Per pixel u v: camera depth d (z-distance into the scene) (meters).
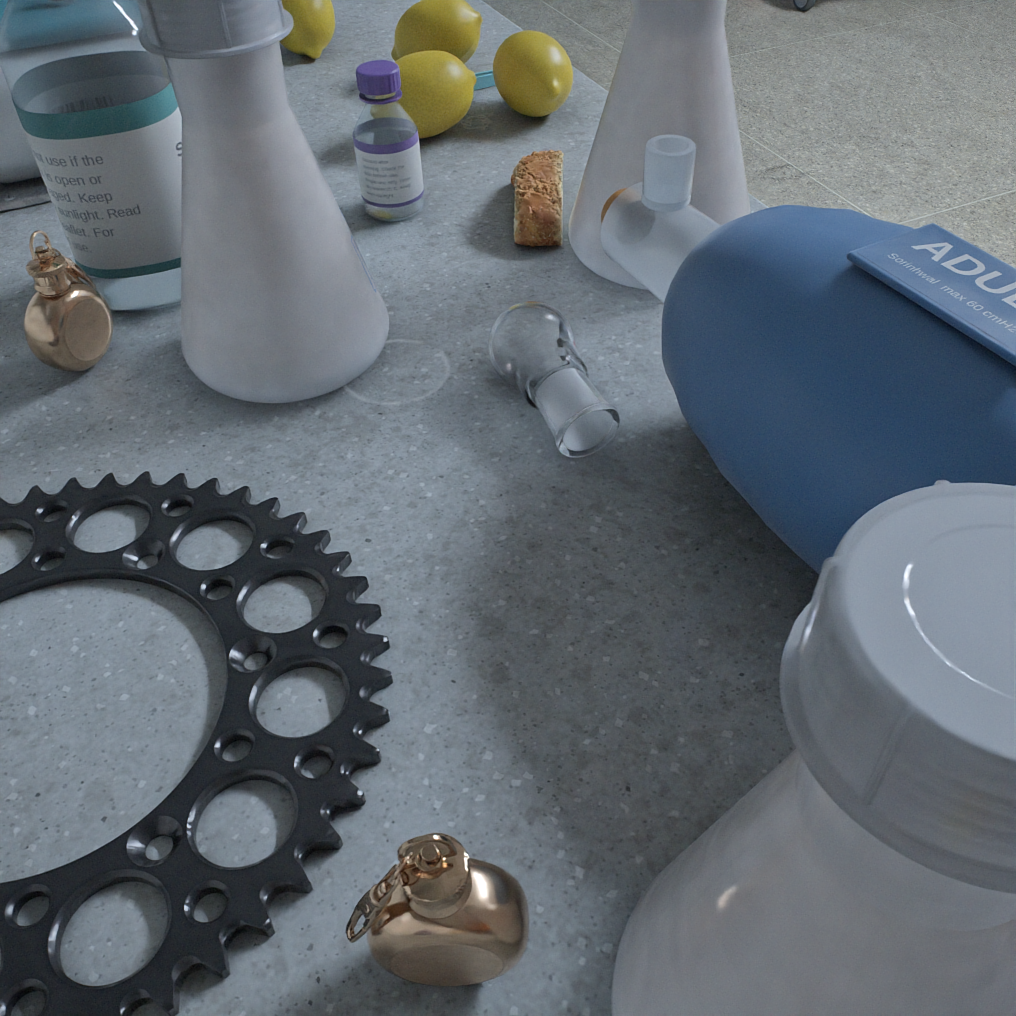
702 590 0.380
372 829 0.313
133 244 0.501
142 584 0.391
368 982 0.279
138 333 0.519
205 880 0.296
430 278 0.550
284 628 0.373
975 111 2.806
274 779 0.322
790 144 2.690
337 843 0.305
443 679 0.354
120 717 0.346
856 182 2.520
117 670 0.361
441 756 0.331
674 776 0.323
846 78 3.006
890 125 2.757
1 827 0.317
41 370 0.498
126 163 0.474
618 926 0.288
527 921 0.264
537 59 0.659
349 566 0.395
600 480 0.427
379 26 0.848
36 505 0.417
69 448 0.453
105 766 0.332
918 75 3.005
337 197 0.623
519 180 0.571
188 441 0.454
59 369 0.484
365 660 0.354
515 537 0.403
